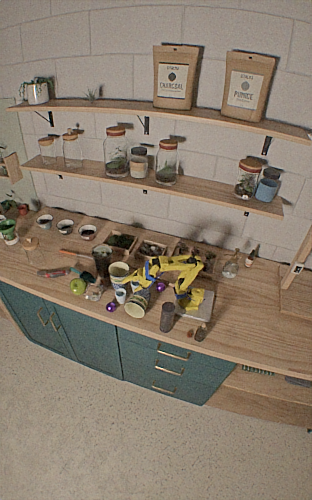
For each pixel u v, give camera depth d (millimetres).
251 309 1062
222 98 896
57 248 1332
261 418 1364
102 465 1251
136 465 1260
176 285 1012
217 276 1207
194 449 1333
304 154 912
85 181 1409
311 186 983
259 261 1291
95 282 1164
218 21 706
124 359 1305
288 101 809
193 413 1510
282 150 939
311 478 1103
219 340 952
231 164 1064
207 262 1179
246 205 988
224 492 1119
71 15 825
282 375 1204
